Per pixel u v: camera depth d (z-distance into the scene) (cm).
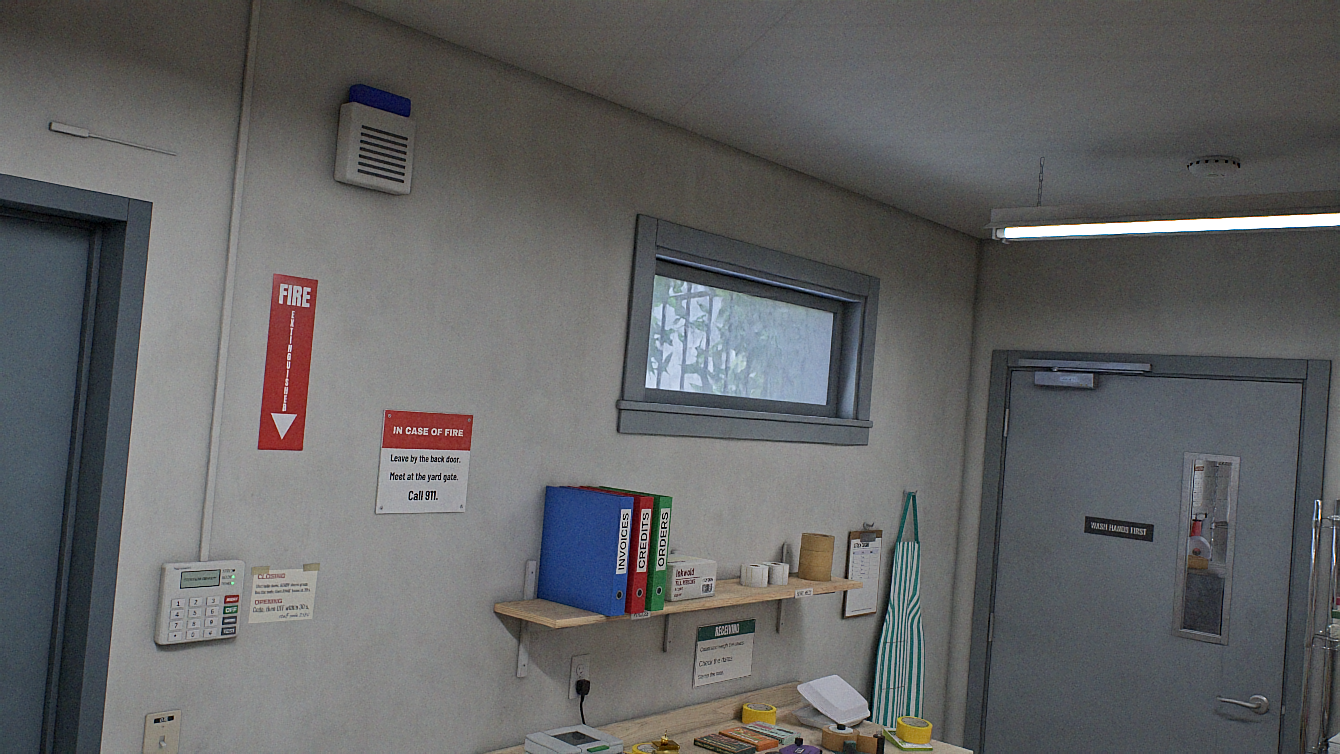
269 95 233.3
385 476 258.3
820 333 407.1
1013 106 282.1
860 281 407.0
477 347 277.4
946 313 460.5
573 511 289.1
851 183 389.9
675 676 340.3
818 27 236.6
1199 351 419.5
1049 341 457.4
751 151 354.3
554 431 298.2
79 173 205.9
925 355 448.7
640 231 318.0
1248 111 270.2
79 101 205.4
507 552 287.7
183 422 222.6
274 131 234.5
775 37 245.1
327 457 247.2
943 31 232.8
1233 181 341.5
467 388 275.6
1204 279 420.2
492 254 279.7
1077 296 451.2
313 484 244.9
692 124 326.5
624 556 280.8
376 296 254.9
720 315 363.0
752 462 364.9
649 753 301.5
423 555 267.9
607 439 313.5
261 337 234.3
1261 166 320.9
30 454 214.2
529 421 291.4
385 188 249.8
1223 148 305.1
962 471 477.4
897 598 434.8
